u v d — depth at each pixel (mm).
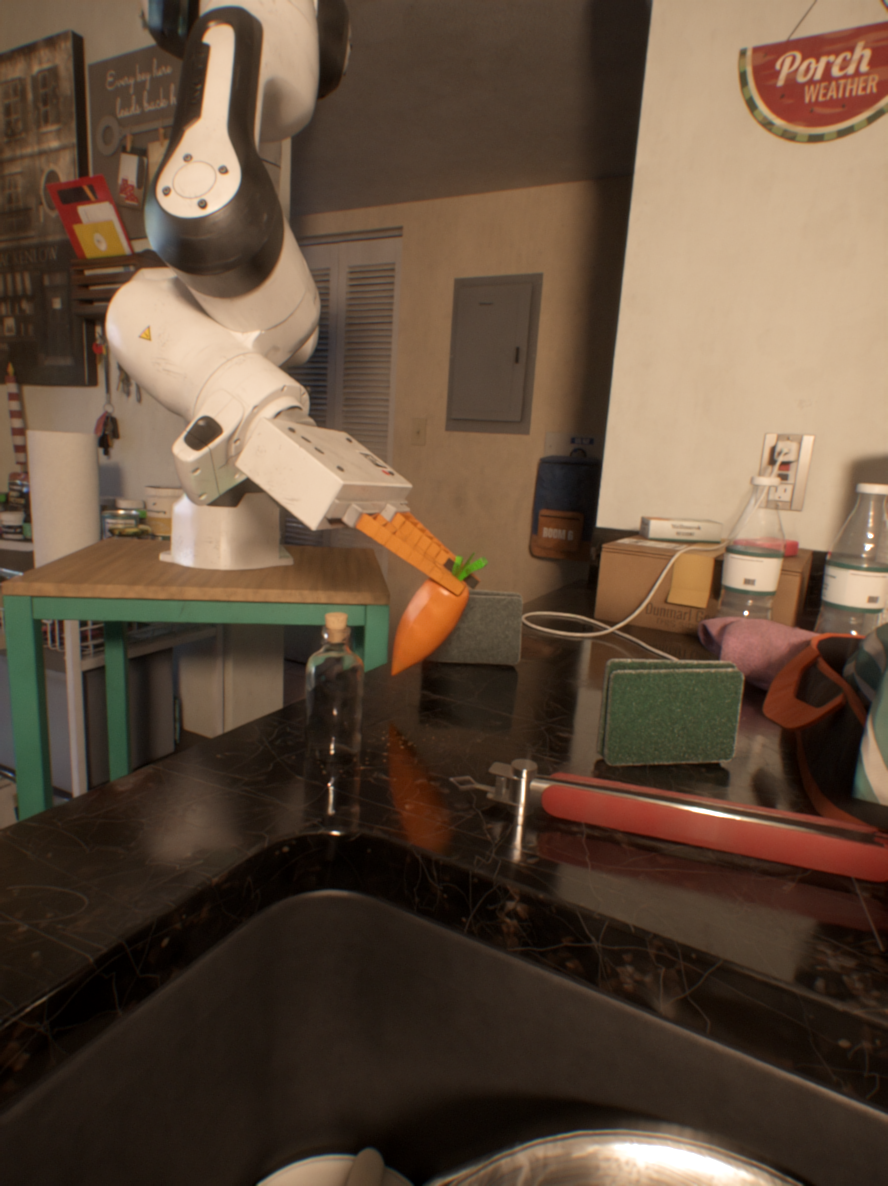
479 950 369
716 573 874
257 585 865
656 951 323
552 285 2625
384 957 401
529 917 353
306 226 3103
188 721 1858
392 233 2942
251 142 511
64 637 1417
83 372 1789
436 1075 391
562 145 2236
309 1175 402
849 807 419
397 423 3038
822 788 445
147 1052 319
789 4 996
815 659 572
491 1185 289
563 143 2221
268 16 596
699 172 1084
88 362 1786
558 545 2575
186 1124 345
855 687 507
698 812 392
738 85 1041
